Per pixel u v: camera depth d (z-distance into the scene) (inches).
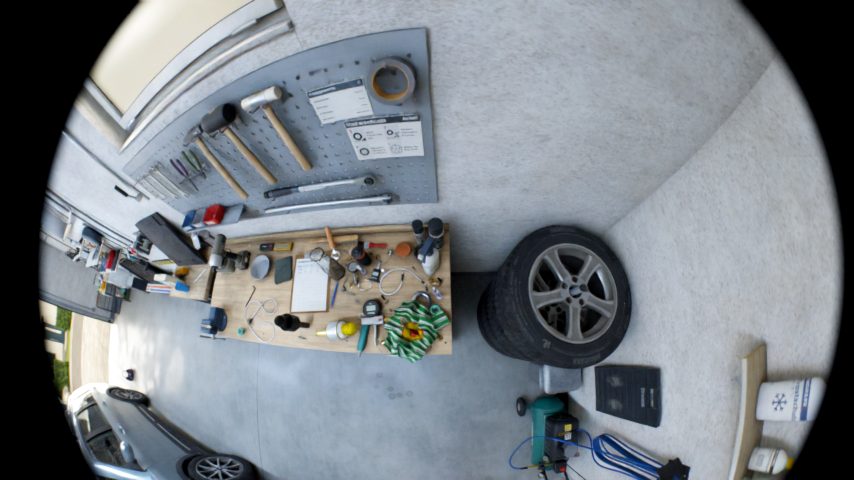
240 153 20.80
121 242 32.80
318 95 16.34
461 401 63.25
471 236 47.51
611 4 7.32
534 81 16.12
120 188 14.76
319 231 41.71
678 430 19.43
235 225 38.01
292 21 9.35
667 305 27.10
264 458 55.02
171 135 13.88
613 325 33.23
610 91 15.25
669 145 19.16
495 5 9.95
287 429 59.70
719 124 12.56
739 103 8.21
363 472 55.69
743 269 13.24
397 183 30.10
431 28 12.04
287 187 27.91
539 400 54.72
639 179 26.72
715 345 16.86
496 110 19.69
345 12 9.89
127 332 68.36
